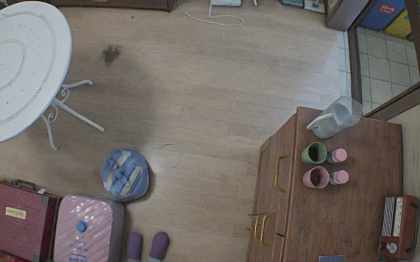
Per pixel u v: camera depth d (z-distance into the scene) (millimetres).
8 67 955
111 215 1339
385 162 878
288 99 1725
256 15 1894
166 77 1752
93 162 1600
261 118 1689
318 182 845
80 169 1587
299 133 901
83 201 1349
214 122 1677
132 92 1722
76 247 1273
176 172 1595
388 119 1023
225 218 1530
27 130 1645
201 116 1686
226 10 1900
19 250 1226
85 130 1652
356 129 908
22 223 1264
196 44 1819
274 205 1017
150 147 1631
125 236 1491
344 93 1746
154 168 1599
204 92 1728
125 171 1406
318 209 836
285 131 1030
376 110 1114
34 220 1275
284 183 930
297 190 852
